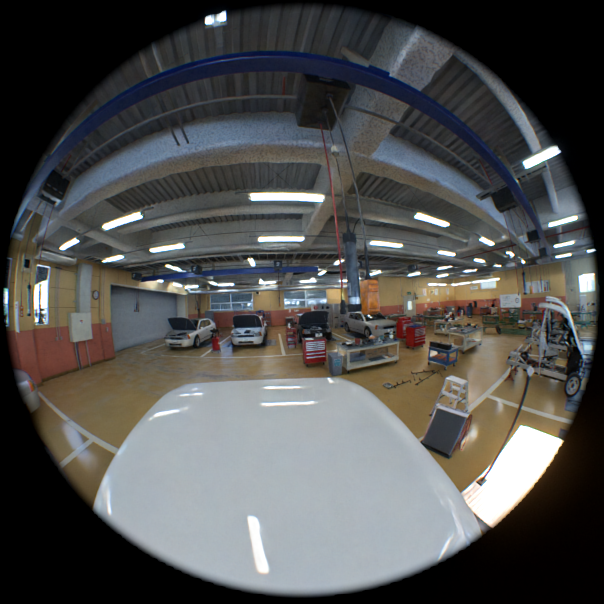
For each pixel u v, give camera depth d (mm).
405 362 4722
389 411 412
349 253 763
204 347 7970
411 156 2023
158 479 142
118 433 1239
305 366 5401
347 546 72
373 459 246
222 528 92
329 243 5845
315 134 1752
